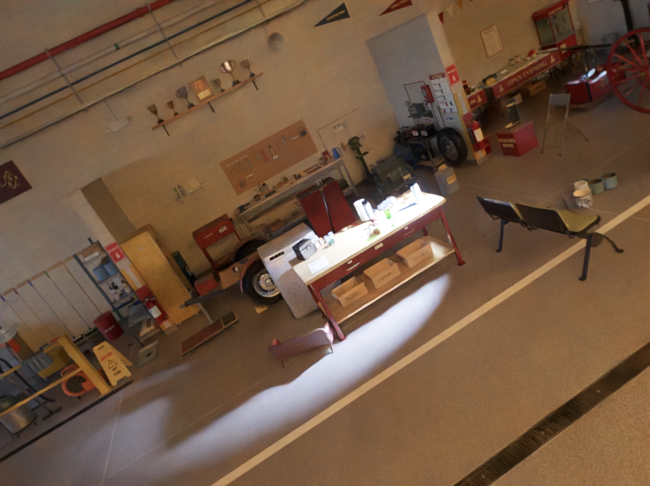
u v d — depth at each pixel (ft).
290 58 28.565
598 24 33.256
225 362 18.670
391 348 14.618
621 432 9.041
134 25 25.550
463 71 32.452
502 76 31.248
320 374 15.096
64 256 27.082
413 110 27.355
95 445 17.542
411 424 11.567
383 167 22.833
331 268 15.329
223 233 27.967
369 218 17.342
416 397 12.295
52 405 22.710
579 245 14.928
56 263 27.032
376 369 14.046
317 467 11.712
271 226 29.105
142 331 24.312
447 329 14.199
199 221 29.070
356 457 11.433
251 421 14.558
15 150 25.128
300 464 12.058
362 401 13.091
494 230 18.265
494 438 10.176
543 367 11.279
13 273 26.444
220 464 13.447
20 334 27.291
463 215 20.708
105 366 21.424
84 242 27.251
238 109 28.282
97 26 25.018
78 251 27.259
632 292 12.122
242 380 16.907
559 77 33.671
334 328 17.206
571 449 9.190
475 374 12.071
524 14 32.942
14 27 23.888
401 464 10.667
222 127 28.231
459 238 18.984
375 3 29.444
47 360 20.174
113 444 17.029
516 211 14.556
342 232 17.668
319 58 29.120
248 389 16.214
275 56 28.262
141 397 19.272
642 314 11.342
